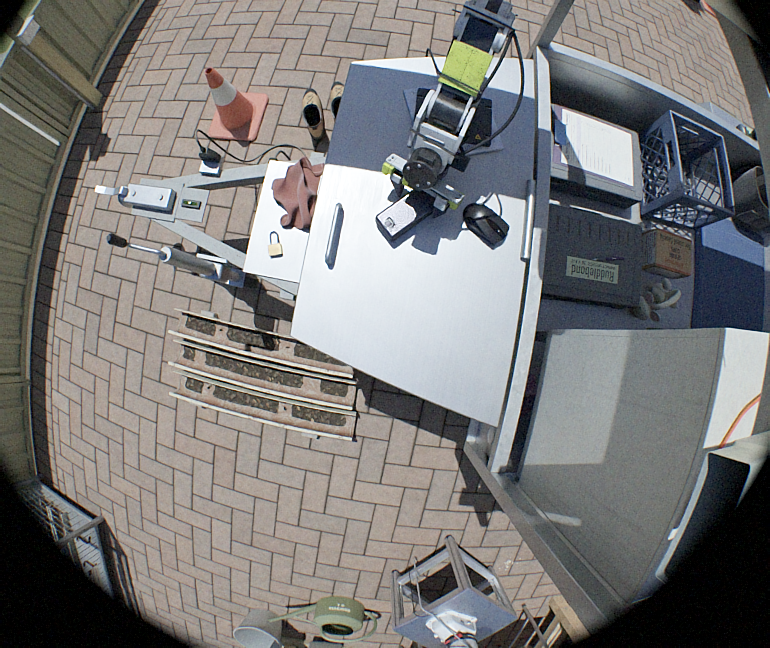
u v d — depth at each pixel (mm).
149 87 1956
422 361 813
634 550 325
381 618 1464
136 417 1657
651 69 1993
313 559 1543
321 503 1602
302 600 1485
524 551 1537
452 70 578
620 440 484
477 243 852
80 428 1629
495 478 812
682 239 1140
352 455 1647
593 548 420
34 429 1615
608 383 575
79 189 1857
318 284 839
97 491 1561
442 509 1598
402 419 1678
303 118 1718
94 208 1838
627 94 1119
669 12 2119
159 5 2088
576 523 505
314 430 1579
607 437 524
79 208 1838
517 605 1460
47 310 1739
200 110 1918
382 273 842
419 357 815
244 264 1297
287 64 1957
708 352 343
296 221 1314
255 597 1479
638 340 516
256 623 1277
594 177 1168
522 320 916
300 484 1619
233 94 1663
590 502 494
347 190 871
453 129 631
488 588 1495
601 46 2010
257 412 1623
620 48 2014
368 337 821
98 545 1379
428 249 850
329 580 1518
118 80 1978
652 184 1235
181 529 1550
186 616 1409
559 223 1143
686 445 328
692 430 328
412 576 1404
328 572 1527
